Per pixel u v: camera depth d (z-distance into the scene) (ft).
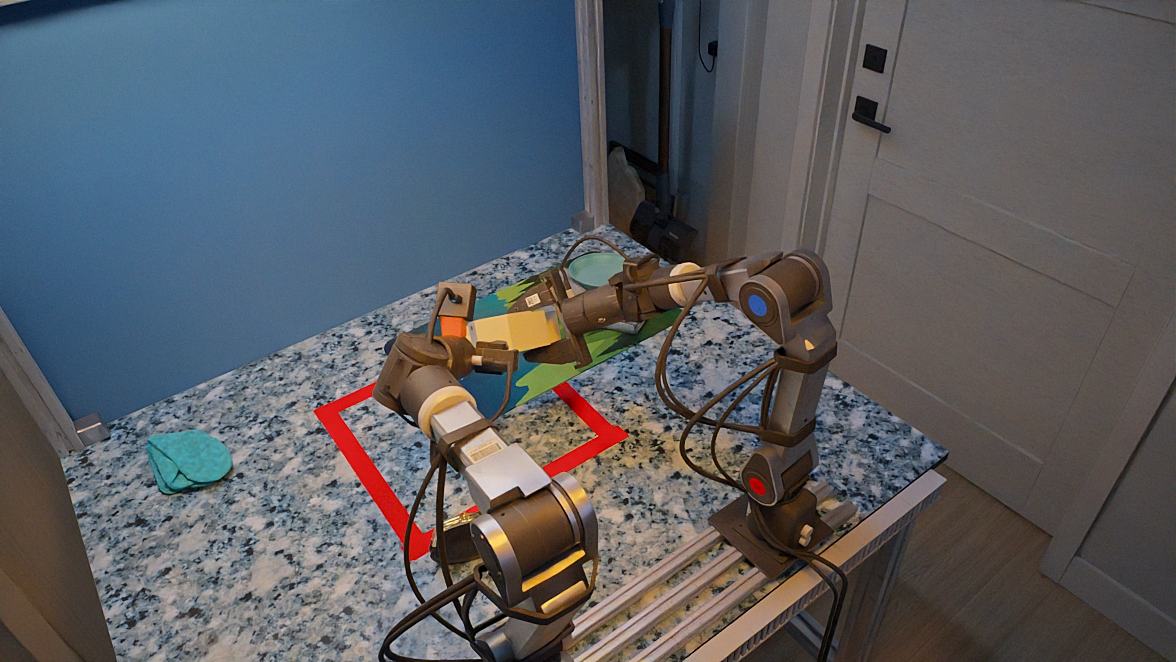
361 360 4.967
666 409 4.540
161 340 4.560
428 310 5.340
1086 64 5.404
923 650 6.465
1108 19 5.185
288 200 4.608
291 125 4.404
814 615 6.744
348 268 5.074
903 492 4.035
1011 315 6.665
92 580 5.502
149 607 3.663
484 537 2.115
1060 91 5.613
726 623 3.503
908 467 4.147
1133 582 6.329
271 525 4.004
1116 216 5.657
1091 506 6.296
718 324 5.115
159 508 4.113
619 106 9.058
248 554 3.873
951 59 6.163
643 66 8.432
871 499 3.996
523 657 2.743
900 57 6.506
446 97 4.895
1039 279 6.330
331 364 4.948
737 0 6.798
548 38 5.125
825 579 3.541
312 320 5.102
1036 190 6.051
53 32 3.548
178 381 4.749
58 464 4.950
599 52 5.259
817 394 3.201
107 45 3.697
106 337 4.362
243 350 4.910
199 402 4.723
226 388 4.811
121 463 4.366
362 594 3.680
